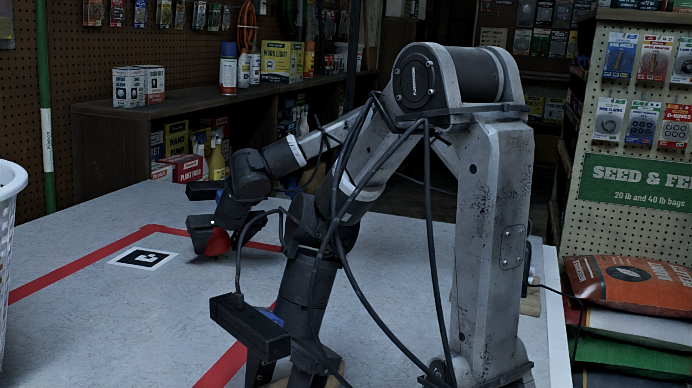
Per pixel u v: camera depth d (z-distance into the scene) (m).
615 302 1.834
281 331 0.631
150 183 1.743
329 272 0.688
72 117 1.916
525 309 1.066
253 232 1.189
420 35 5.399
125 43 2.135
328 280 0.690
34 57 1.742
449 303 1.096
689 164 2.050
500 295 0.498
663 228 2.121
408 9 6.769
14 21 1.657
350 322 0.998
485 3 5.693
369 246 1.358
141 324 0.944
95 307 0.988
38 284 1.055
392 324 1.002
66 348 0.862
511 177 0.479
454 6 7.904
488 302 0.491
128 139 1.880
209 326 0.953
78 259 1.173
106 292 1.043
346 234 0.679
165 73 2.402
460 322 0.509
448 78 0.474
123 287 1.067
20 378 0.784
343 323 0.993
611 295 1.840
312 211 0.672
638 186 2.108
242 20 2.898
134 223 1.399
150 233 1.341
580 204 2.177
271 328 0.636
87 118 1.902
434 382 0.513
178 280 1.112
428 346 0.939
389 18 4.800
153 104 2.022
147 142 1.864
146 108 1.923
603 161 2.120
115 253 1.216
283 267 1.206
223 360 0.859
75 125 1.919
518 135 0.478
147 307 1.000
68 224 1.362
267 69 3.069
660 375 1.877
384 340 0.948
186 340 0.906
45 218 1.390
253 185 1.024
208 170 2.395
